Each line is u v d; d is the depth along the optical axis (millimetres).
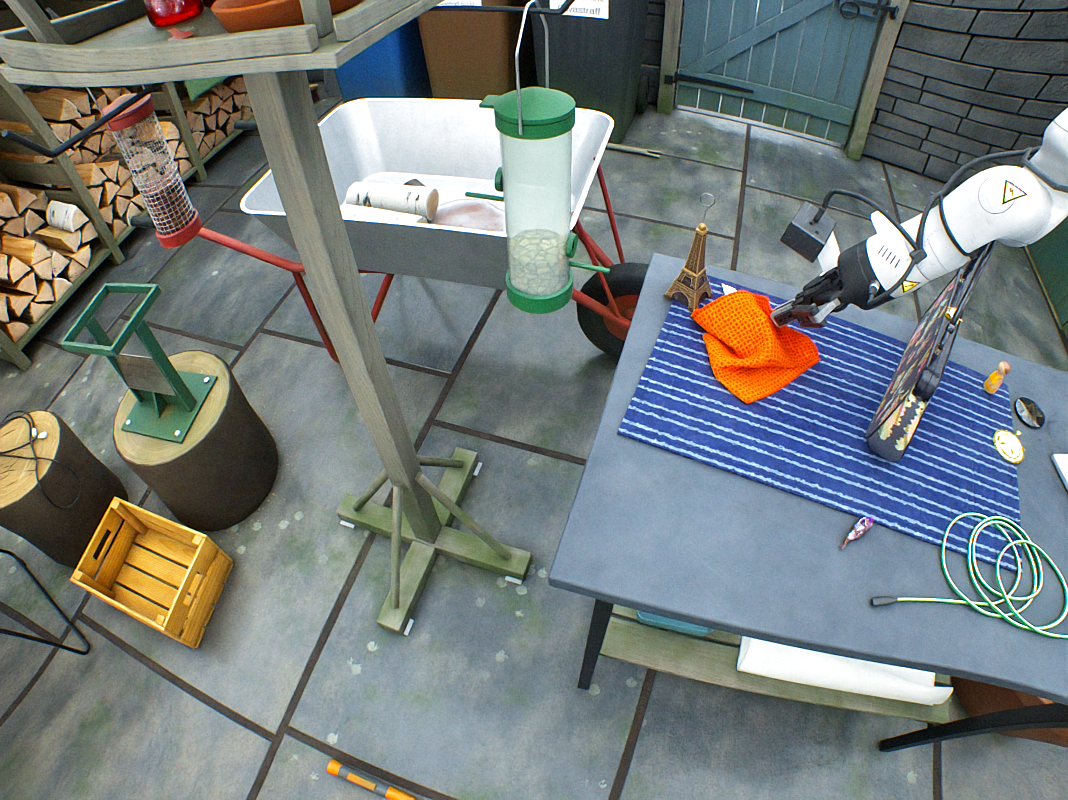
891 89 2282
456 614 1347
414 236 1259
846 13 2055
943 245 502
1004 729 750
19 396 1798
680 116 2774
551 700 1222
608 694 1226
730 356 778
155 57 374
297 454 1621
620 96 2352
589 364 1788
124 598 1330
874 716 1135
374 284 2034
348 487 1556
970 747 1063
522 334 1868
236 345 1890
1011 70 2018
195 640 1260
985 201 441
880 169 2541
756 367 744
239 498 1440
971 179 457
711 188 2358
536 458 1598
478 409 1699
